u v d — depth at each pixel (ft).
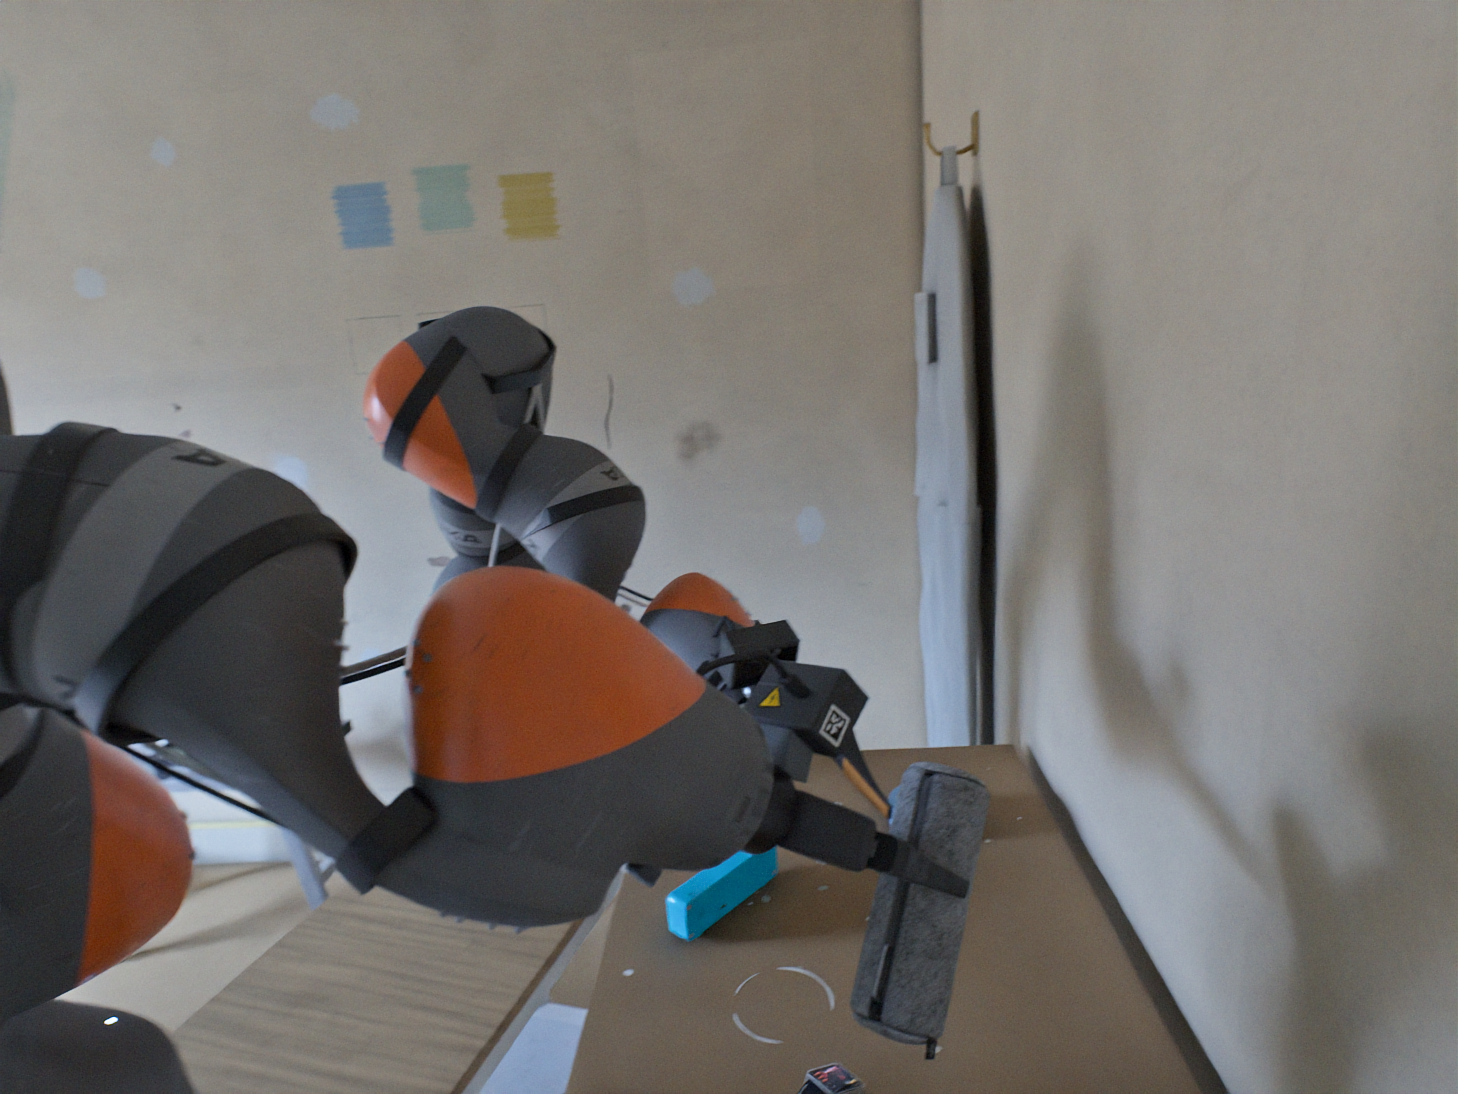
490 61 6.692
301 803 1.274
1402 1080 1.787
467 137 6.836
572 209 6.927
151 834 2.196
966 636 5.188
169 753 1.782
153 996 6.841
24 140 7.021
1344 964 1.960
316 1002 3.448
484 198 6.942
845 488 7.363
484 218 6.979
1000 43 4.359
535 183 6.893
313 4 6.659
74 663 1.236
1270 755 2.221
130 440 1.342
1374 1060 1.874
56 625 1.215
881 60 6.545
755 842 1.704
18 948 2.015
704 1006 2.984
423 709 1.328
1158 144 2.661
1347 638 1.884
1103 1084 2.581
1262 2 2.069
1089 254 3.295
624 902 3.548
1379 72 1.689
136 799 2.176
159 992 6.879
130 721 1.309
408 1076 3.071
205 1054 3.234
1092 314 3.299
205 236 7.132
